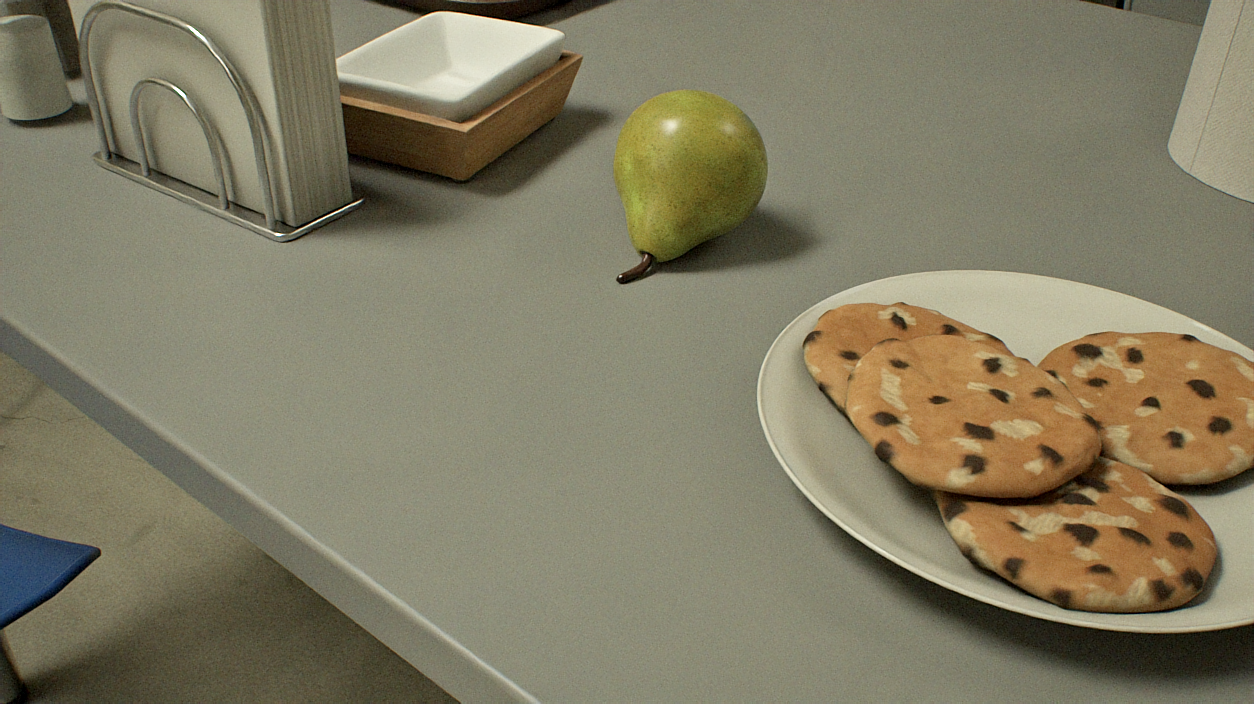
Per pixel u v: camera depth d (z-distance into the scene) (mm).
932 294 476
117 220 552
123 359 455
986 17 838
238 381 444
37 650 1276
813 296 505
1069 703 322
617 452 412
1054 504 362
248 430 418
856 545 374
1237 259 540
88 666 1259
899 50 775
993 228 561
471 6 792
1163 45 794
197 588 1359
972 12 848
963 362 407
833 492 372
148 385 440
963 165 622
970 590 330
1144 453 392
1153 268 531
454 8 798
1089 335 446
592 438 418
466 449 411
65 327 473
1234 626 320
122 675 1250
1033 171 617
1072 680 329
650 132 504
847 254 537
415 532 375
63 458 1553
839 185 599
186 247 531
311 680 1249
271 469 400
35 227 544
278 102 506
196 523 1451
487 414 429
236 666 1263
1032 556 336
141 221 551
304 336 471
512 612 347
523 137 631
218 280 507
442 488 394
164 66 542
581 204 575
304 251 530
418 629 345
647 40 783
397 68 630
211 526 1447
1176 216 576
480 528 377
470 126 562
